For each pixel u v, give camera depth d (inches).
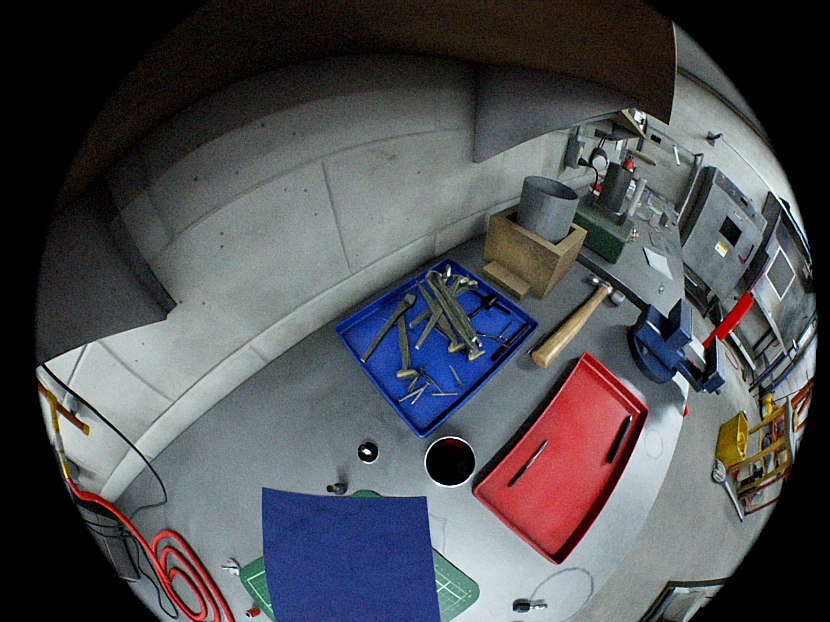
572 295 18.04
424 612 6.10
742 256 30.12
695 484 26.48
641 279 19.81
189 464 9.58
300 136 7.88
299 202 10.20
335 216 12.40
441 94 10.38
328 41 3.49
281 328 14.16
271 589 5.81
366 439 12.01
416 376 13.68
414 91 9.40
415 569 7.75
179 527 6.31
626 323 16.24
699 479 26.72
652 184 67.46
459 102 11.45
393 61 7.29
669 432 10.36
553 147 21.66
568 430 11.69
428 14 2.40
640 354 13.45
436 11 2.21
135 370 6.64
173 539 5.37
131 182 2.94
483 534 8.89
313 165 9.42
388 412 12.94
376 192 12.95
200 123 4.11
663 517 25.31
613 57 2.06
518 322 16.30
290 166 8.61
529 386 13.61
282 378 14.06
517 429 12.13
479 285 18.17
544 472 10.46
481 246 21.73
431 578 7.42
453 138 13.45
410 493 10.34
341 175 10.78
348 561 7.83
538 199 13.94
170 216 5.54
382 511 9.61
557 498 9.49
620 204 18.51
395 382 13.89
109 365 4.75
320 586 6.66
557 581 6.51
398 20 2.73
